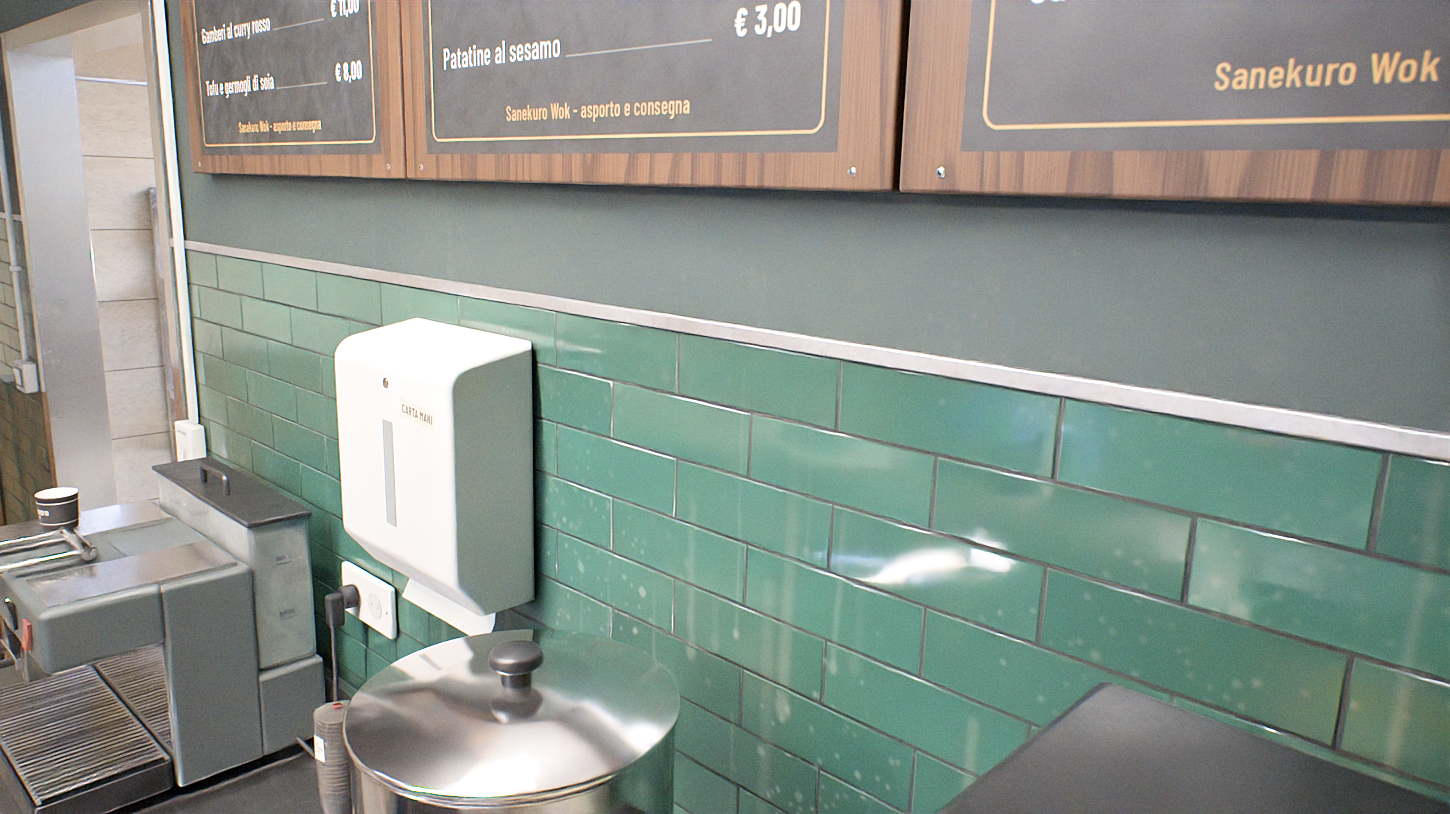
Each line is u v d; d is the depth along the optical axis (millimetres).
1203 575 664
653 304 1009
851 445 854
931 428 796
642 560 1069
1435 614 577
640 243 1010
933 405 792
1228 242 630
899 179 763
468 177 1146
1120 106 631
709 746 1033
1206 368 649
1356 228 582
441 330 1243
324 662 1691
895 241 801
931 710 832
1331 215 589
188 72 1683
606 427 1081
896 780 868
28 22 2430
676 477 1016
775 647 948
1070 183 660
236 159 1593
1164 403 665
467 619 1247
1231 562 651
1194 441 657
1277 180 576
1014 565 761
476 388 1100
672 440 1010
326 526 1613
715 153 876
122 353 3575
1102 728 532
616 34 943
